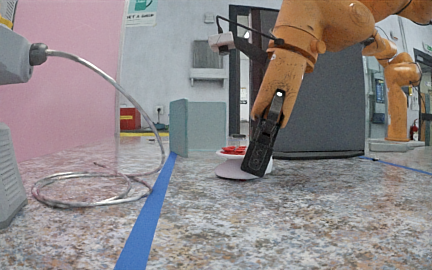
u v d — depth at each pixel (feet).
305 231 0.543
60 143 1.855
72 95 2.083
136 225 0.576
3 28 0.381
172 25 8.576
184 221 0.627
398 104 2.424
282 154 1.640
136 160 1.555
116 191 0.857
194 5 8.592
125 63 8.514
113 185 0.934
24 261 0.298
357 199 0.734
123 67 8.517
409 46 9.645
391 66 2.471
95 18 2.410
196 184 1.017
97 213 0.623
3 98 1.005
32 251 0.343
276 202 0.780
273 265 0.405
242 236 0.540
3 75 0.421
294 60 0.970
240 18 13.596
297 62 0.969
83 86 2.346
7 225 0.399
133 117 7.496
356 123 1.712
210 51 8.637
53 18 1.474
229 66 8.841
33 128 1.397
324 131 1.704
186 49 8.688
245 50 1.113
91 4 2.200
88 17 2.201
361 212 0.614
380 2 1.072
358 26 0.939
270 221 0.624
